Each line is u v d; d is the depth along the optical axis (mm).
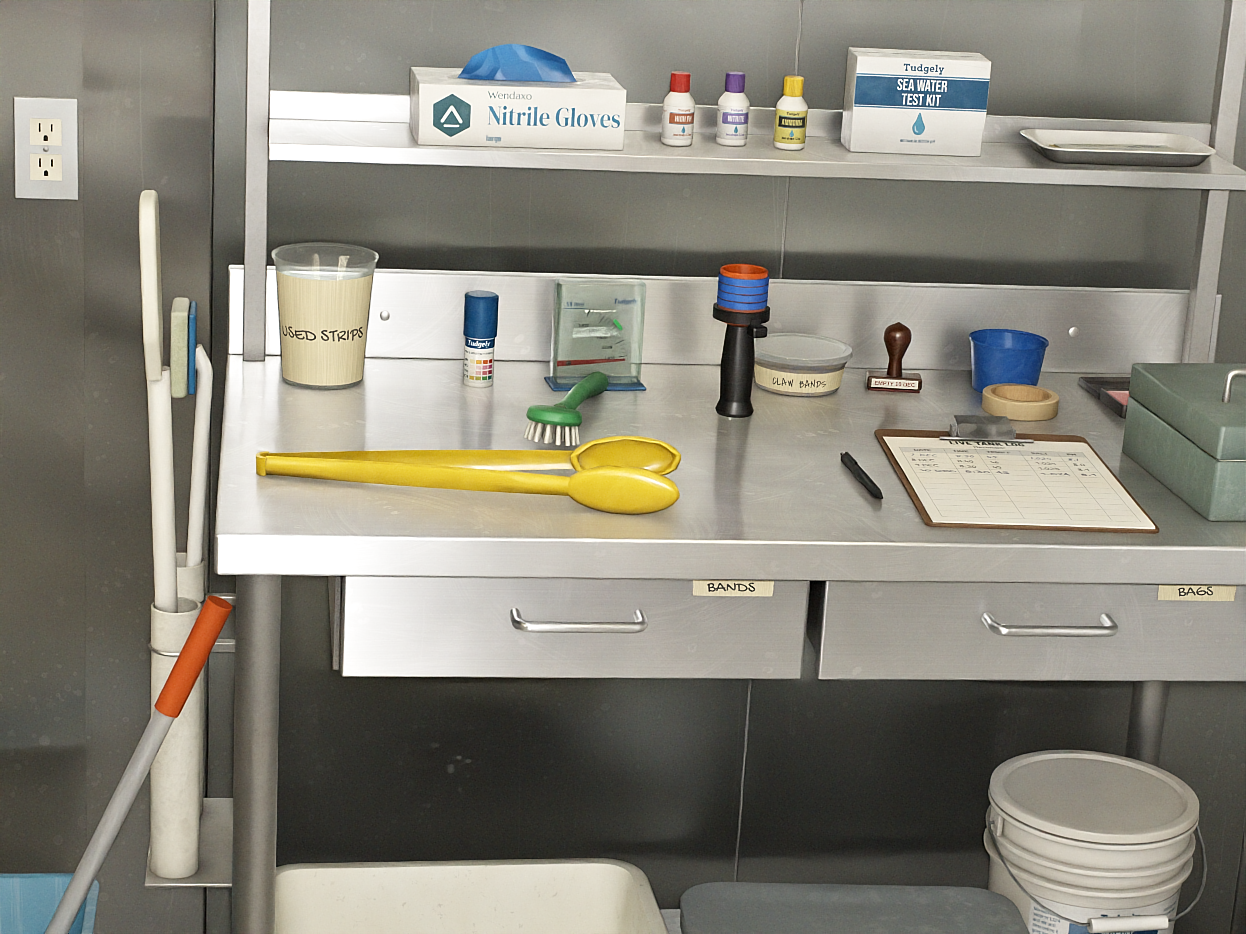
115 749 3137
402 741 3222
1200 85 3096
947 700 3295
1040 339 3009
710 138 2920
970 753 3321
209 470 3094
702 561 2448
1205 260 3048
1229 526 2570
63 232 2945
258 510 2453
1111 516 2562
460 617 2525
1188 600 2613
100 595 3078
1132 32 3067
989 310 3061
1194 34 3076
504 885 2997
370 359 2984
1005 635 2557
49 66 2889
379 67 2973
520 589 2524
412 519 2452
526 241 3054
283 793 3224
